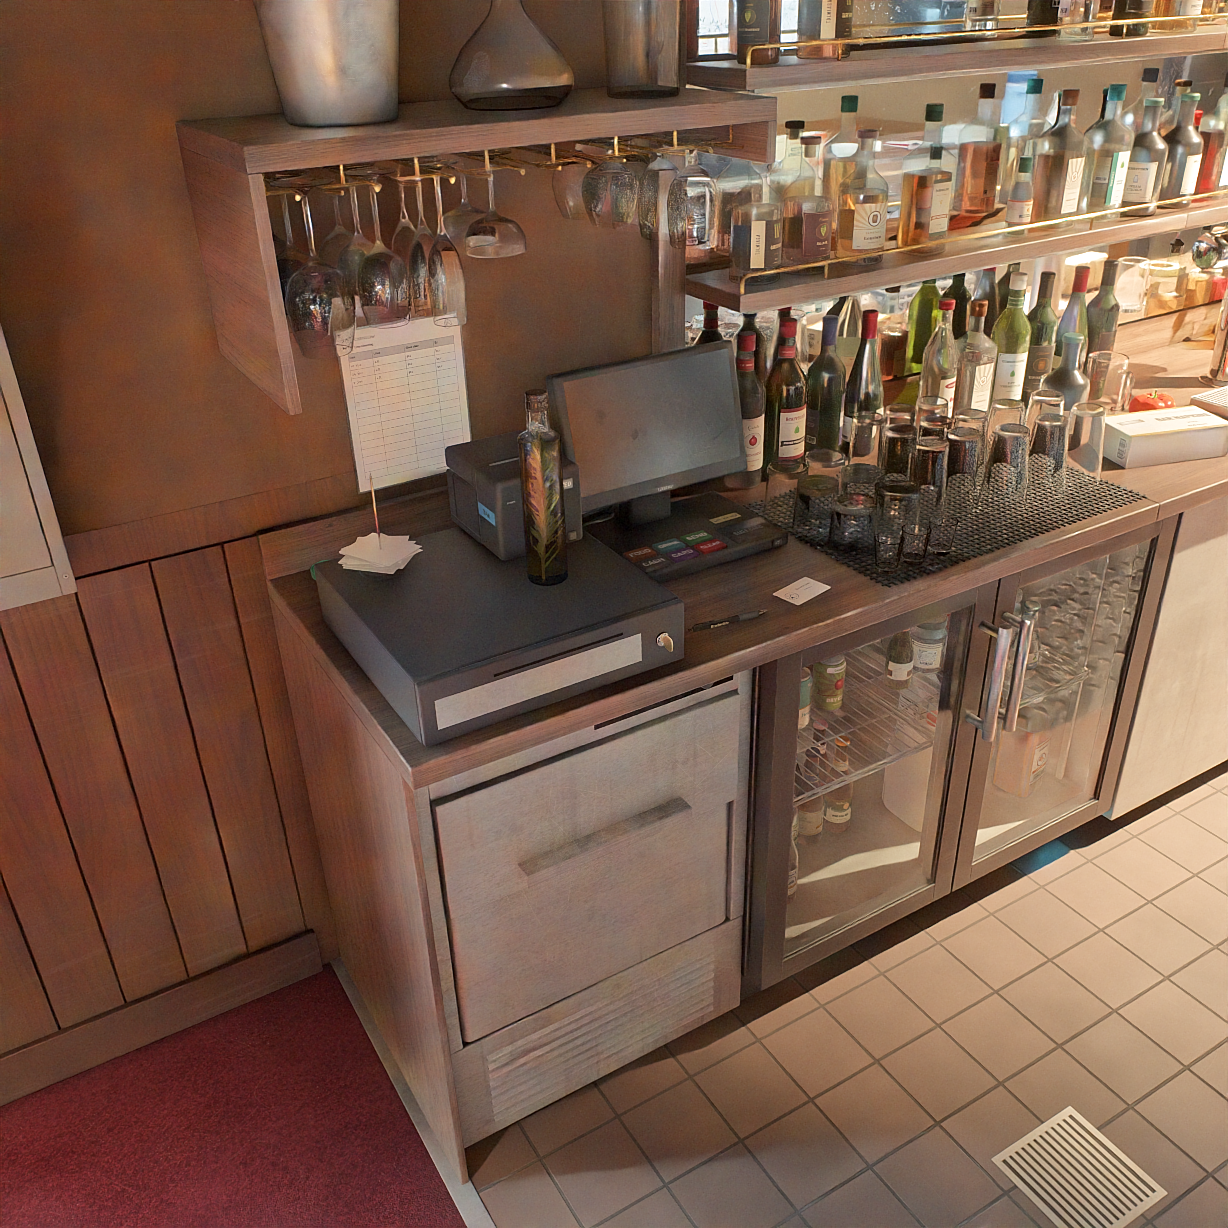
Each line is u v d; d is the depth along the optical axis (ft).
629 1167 6.477
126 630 6.184
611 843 5.856
